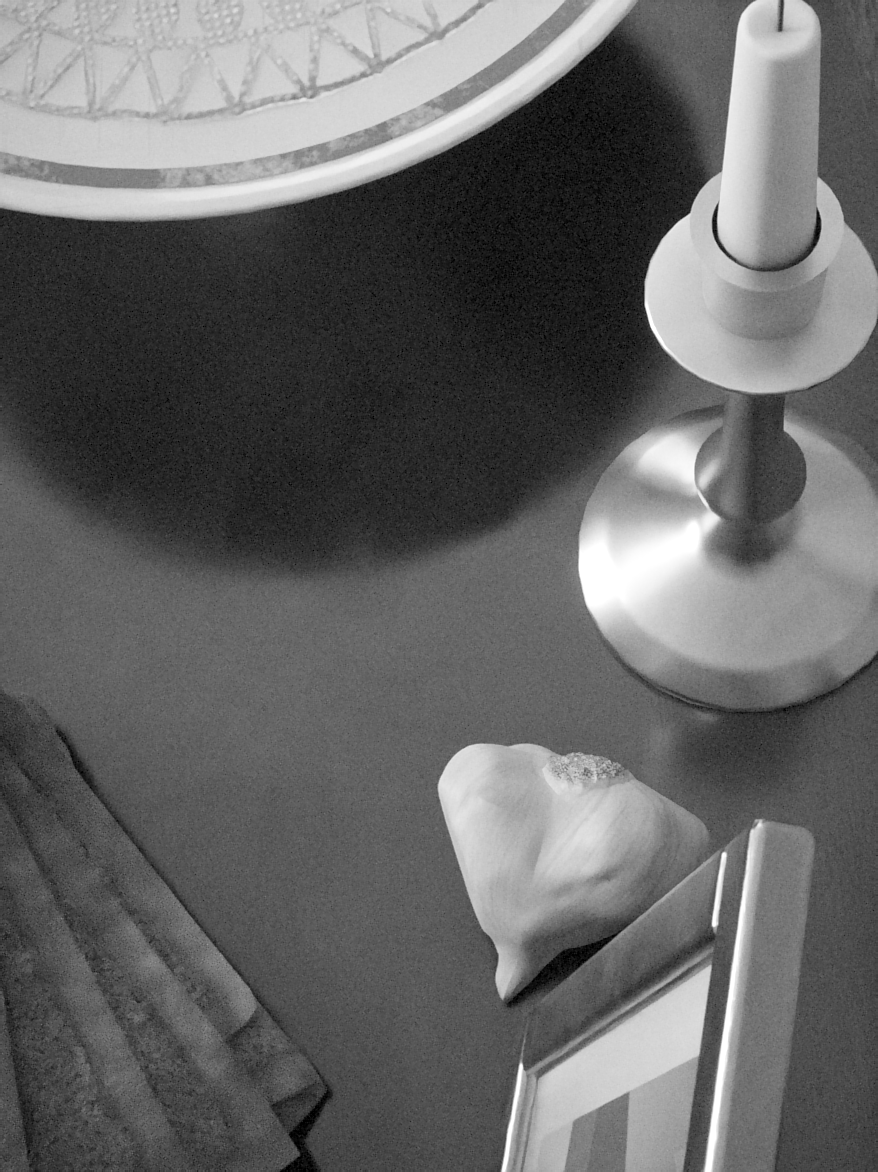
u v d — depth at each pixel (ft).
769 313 1.436
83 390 2.021
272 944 1.784
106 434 1.999
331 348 2.039
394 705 1.877
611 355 2.033
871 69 2.179
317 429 2.000
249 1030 1.699
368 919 1.793
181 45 1.738
